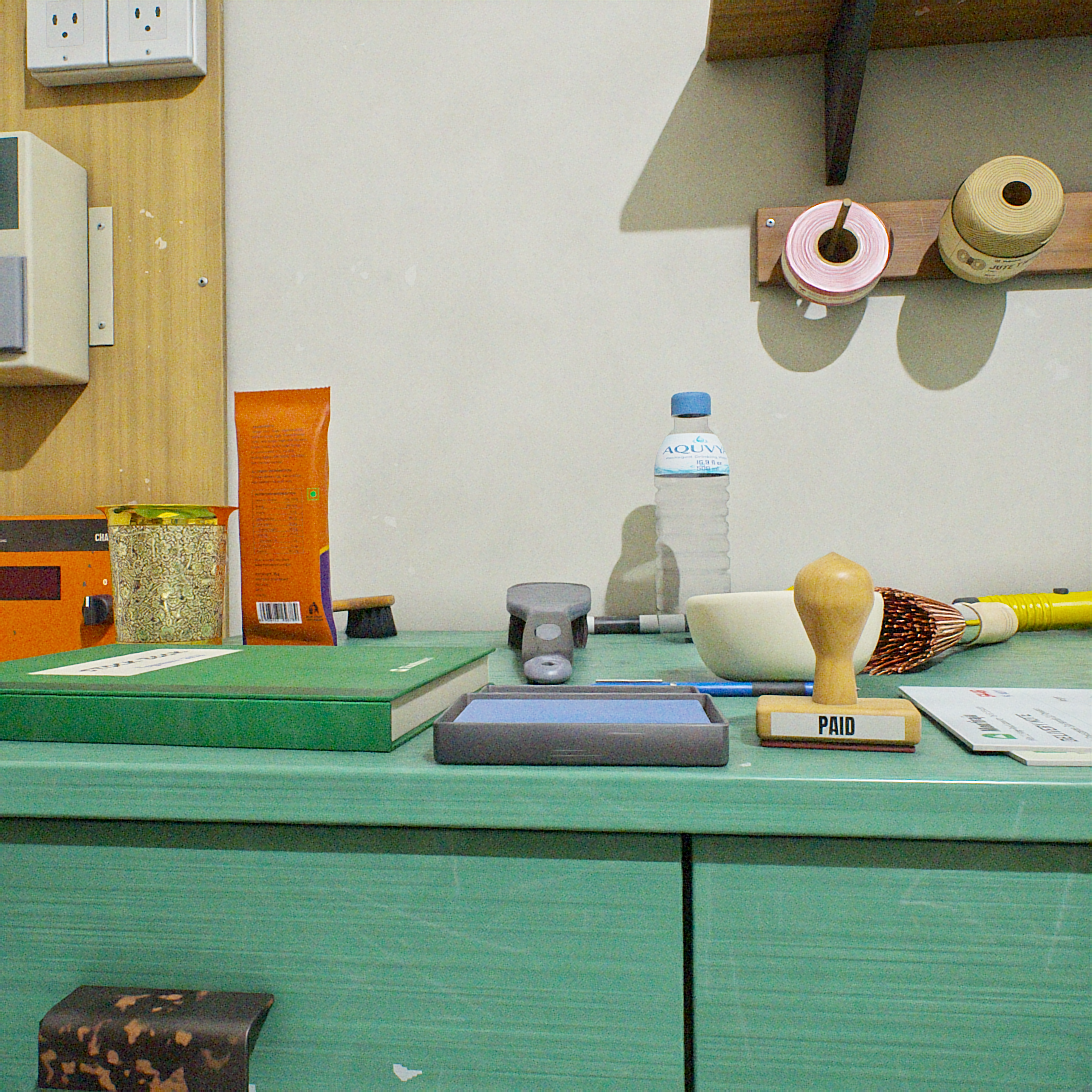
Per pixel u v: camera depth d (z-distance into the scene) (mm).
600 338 911
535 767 346
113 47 920
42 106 965
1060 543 863
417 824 346
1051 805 320
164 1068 339
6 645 877
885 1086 335
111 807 359
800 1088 338
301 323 946
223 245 947
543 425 918
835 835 329
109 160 956
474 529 925
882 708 366
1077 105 862
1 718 405
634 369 908
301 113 946
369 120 938
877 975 335
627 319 909
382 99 936
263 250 950
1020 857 330
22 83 967
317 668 463
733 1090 341
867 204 867
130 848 368
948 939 333
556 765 349
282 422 678
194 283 946
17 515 967
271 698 383
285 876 360
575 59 915
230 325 954
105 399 957
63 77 944
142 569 603
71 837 370
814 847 338
